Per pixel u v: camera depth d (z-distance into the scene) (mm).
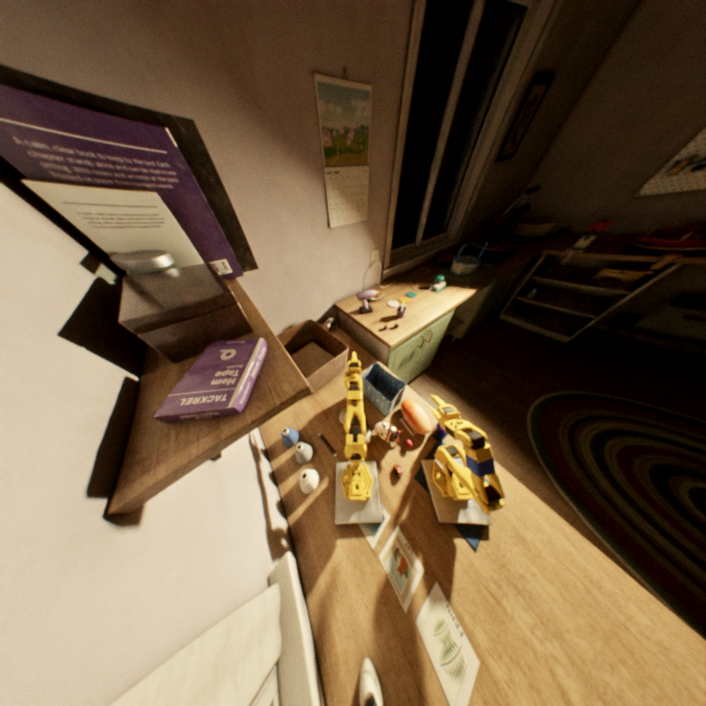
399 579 502
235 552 311
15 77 342
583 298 2072
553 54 1390
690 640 496
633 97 1705
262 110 667
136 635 181
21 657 140
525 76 1320
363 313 1182
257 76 636
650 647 483
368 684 394
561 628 480
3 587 141
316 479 617
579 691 447
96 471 193
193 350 313
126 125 370
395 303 1261
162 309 268
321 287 1172
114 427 225
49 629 149
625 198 1825
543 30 1242
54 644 149
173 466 203
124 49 526
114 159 377
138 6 521
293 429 727
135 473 202
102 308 316
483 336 2215
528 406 1575
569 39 1412
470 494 543
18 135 341
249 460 521
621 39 1694
